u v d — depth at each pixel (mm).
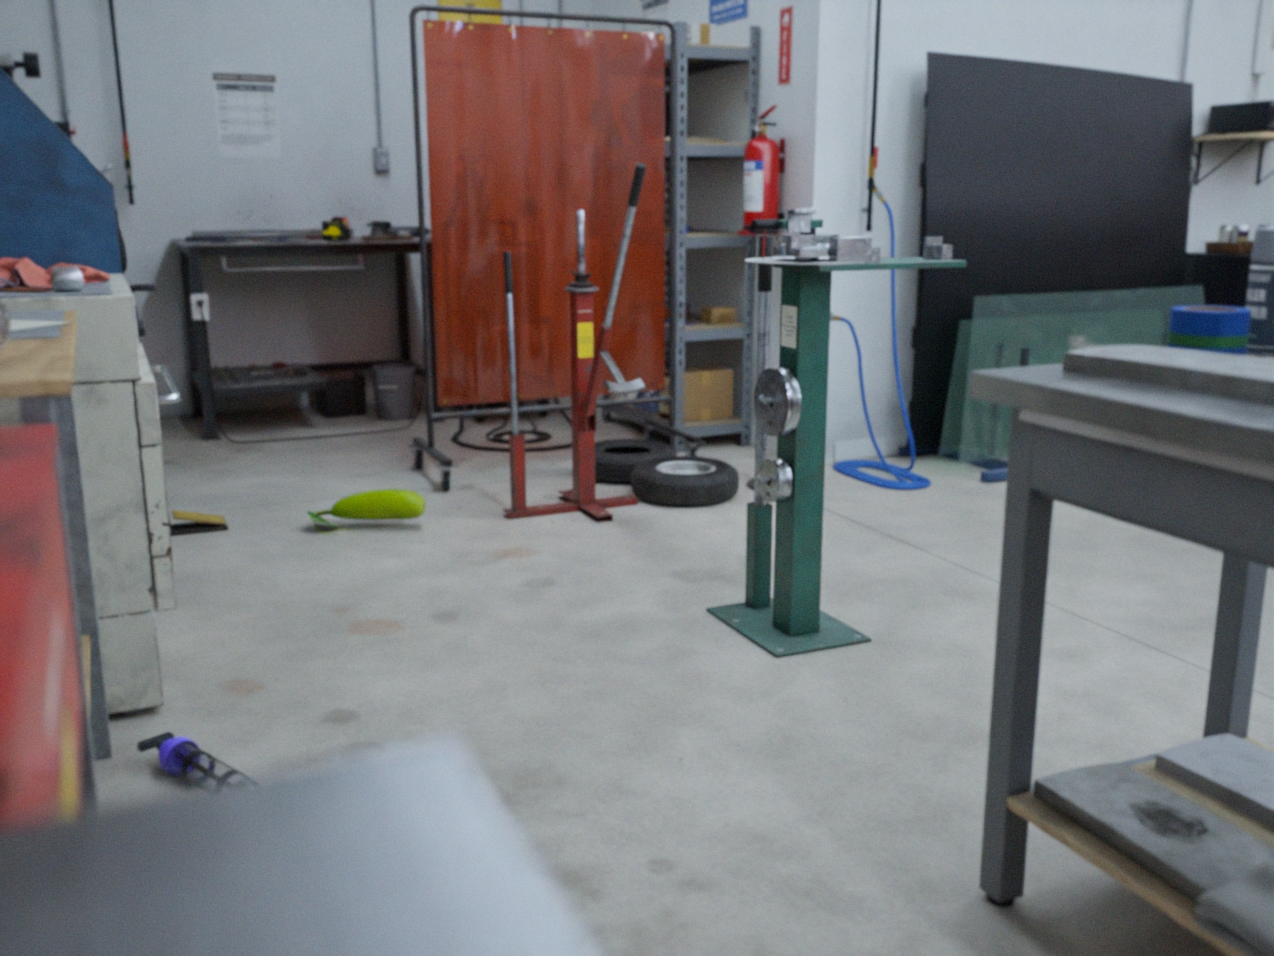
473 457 5208
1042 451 1718
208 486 4700
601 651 2990
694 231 5478
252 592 3444
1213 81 5521
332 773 454
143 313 6045
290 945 351
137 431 2624
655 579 3549
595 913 1903
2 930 359
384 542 3935
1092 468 1634
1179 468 1502
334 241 5642
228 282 6177
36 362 1571
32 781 608
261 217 6176
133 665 2591
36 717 667
